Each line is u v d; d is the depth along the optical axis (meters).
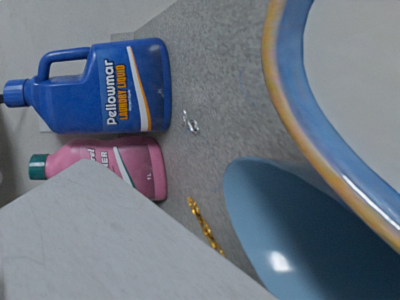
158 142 0.295
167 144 0.260
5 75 0.448
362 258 0.074
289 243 0.102
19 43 0.441
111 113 0.243
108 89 0.238
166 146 0.264
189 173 0.205
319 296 0.090
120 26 0.403
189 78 0.188
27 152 0.443
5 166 0.453
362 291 0.075
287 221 0.102
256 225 0.123
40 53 0.433
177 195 0.242
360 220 0.074
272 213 0.111
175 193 0.247
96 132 0.263
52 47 0.429
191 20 0.176
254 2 0.110
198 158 0.185
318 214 0.087
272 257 0.113
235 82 0.130
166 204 0.284
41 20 0.431
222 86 0.143
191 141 0.195
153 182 0.272
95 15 0.412
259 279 0.124
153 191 0.272
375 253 0.070
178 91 0.214
